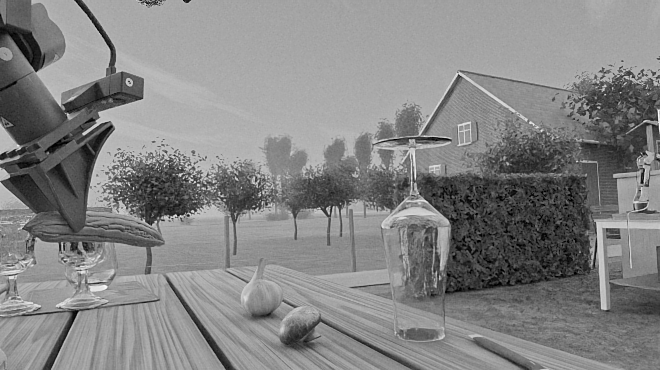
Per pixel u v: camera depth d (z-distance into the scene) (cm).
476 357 39.0
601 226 353.7
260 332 49.7
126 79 48.9
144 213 1092.4
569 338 285.8
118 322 55.7
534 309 370.6
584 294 421.9
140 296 72.5
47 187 43.0
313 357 40.6
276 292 57.0
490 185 479.9
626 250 470.9
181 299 75.3
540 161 1451.4
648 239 450.1
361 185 2045.9
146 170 995.7
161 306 65.3
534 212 513.1
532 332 303.6
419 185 446.7
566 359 37.4
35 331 51.7
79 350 44.0
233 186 1546.7
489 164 1448.1
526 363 35.3
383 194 1358.4
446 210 453.7
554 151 1414.2
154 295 73.1
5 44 41.4
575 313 350.5
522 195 501.4
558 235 529.0
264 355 41.6
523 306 383.4
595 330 300.8
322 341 45.6
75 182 46.7
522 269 490.9
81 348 44.7
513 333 303.4
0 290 82.2
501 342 43.0
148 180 1050.0
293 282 84.7
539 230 508.2
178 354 42.4
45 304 66.9
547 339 286.1
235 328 51.7
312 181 1941.7
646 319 321.6
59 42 49.5
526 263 495.1
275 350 43.0
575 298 406.0
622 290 432.1
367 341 45.7
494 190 482.7
